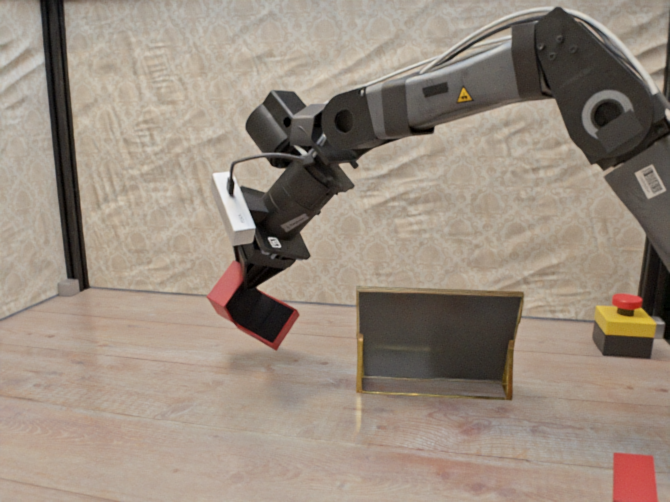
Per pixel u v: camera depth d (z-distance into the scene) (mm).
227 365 746
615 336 761
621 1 783
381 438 571
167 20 934
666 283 2299
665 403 632
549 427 587
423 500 473
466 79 476
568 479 498
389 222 937
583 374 714
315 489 489
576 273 891
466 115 516
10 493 474
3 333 853
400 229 936
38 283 992
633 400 642
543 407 630
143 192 1021
